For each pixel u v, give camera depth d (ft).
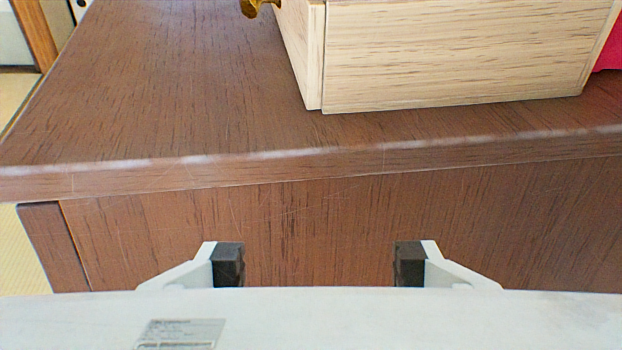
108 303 0.395
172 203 0.865
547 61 0.956
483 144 0.889
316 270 1.042
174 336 0.350
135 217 0.870
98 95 0.972
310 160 0.843
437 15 0.859
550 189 1.007
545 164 0.962
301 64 0.948
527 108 0.974
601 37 0.946
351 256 1.034
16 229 5.640
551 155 0.933
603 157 0.975
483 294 0.397
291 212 0.927
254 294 0.398
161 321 0.367
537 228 1.074
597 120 0.936
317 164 0.851
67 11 9.654
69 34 9.579
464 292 0.400
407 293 0.397
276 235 0.958
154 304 0.390
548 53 0.946
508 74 0.958
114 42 1.201
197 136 0.858
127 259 0.927
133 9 1.408
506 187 0.984
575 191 1.022
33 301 0.406
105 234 0.882
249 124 0.900
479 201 0.996
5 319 0.384
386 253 1.047
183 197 0.861
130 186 0.813
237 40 1.254
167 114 0.920
